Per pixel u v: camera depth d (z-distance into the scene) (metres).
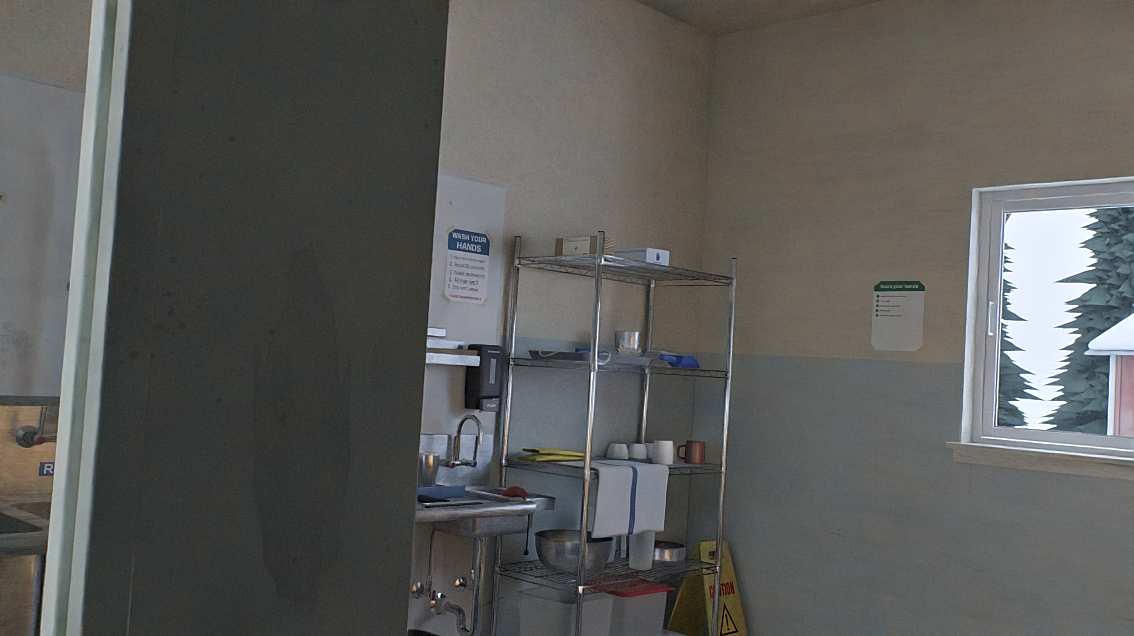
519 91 4.054
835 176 4.457
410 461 0.581
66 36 2.847
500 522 3.573
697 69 4.863
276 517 0.523
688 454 4.257
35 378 2.798
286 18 0.524
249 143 0.511
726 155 4.855
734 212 4.800
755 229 4.715
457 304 3.841
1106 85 3.742
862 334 4.317
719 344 4.802
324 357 0.541
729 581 4.526
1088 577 3.662
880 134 4.329
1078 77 3.809
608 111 4.424
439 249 3.777
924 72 4.217
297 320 0.530
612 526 3.762
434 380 3.768
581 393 4.327
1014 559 3.836
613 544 4.482
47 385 2.820
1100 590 3.632
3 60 2.735
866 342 4.302
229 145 0.503
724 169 4.857
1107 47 3.749
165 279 0.482
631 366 4.010
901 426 4.171
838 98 4.475
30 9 2.781
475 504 3.120
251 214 0.512
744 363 4.701
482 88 3.918
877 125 4.341
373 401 0.563
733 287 4.299
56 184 2.830
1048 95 3.877
